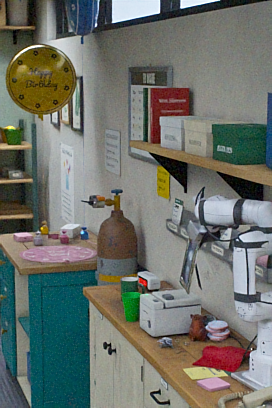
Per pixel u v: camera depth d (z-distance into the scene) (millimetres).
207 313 3352
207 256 3367
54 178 6202
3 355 5133
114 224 4060
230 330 3130
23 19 6465
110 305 3470
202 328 2991
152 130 3390
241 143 2590
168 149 3137
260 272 2819
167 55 3701
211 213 2616
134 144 3502
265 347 2556
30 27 6448
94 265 4332
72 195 5648
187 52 3465
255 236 2472
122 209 4509
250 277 2453
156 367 2795
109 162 4695
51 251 4598
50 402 4381
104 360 3563
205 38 3272
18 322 4731
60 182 6006
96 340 3680
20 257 4468
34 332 4294
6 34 6674
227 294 3190
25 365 4784
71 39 5453
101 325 3606
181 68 3542
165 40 3716
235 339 3016
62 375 4383
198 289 3481
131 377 3180
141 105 4070
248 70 2912
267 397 2311
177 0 3930
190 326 3008
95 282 4354
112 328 3406
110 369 3469
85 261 4371
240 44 2965
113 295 3626
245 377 2610
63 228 4979
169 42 3668
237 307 2498
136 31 4114
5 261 4869
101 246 4084
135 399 3154
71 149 5607
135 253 4115
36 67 4866
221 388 2545
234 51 3017
